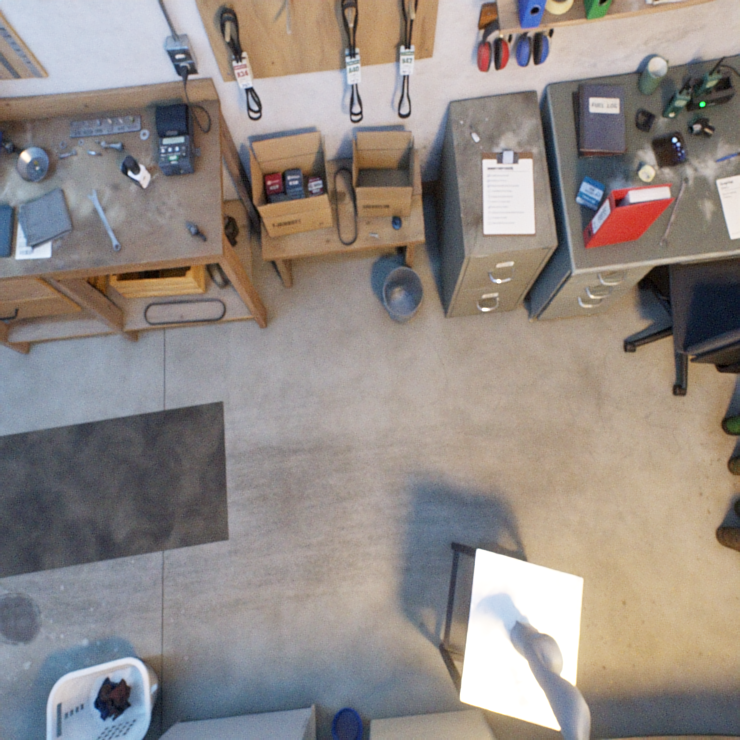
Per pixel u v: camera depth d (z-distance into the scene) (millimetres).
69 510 2876
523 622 1960
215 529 2831
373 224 2672
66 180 2232
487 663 1968
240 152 2637
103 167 2238
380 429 2903
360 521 2818
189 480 2883
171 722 2675
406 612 2729
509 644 1977
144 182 2194
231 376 2986
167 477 2892
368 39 2075
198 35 2016
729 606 2688
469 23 2087
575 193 2302
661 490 2797
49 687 2726
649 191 1993
